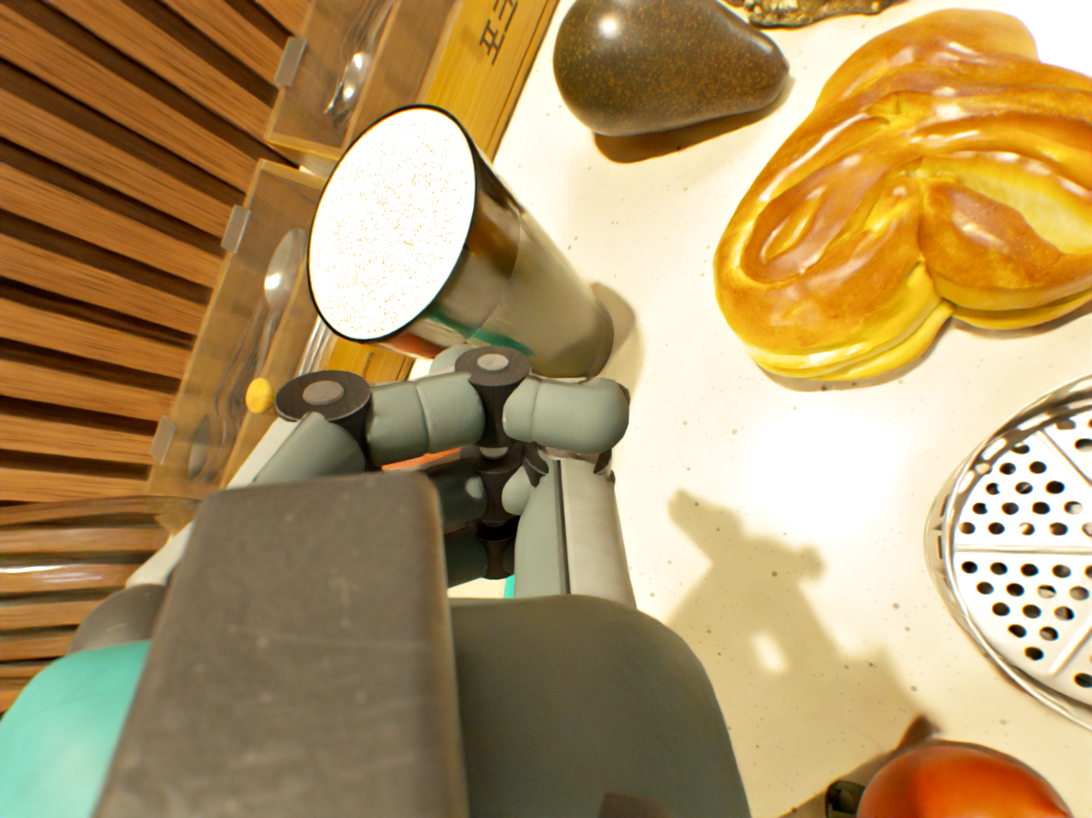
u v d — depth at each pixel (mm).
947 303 220
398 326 197
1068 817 162
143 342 467
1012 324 211
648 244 310
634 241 315
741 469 273
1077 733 202
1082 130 188
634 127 290
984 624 161
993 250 192
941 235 201
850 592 244
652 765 52
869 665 237
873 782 204
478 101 346
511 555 121
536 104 361
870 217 213
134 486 513
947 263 202
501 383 93
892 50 217
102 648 52
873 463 244
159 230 454
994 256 192
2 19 337
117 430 486
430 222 190
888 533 238
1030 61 196
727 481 275
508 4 332
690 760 56
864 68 221
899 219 204
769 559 262
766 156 280
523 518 100
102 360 452
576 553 88
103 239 418
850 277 210
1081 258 185
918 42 212
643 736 53
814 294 218
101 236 416
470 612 54
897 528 237
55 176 395
